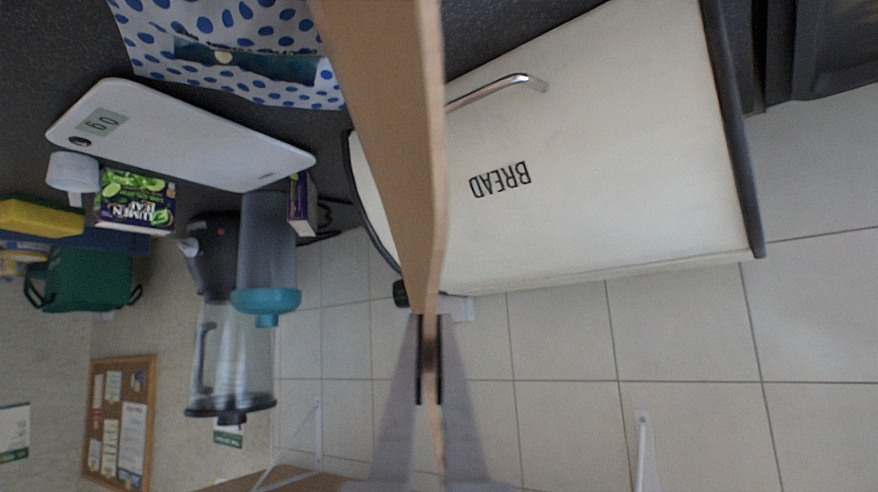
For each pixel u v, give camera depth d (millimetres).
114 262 1329
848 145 449
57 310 1466
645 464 525
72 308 1495
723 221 335
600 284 585
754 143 498
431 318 139
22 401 1659
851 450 422
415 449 742
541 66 339
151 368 1401
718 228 344
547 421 608
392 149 147
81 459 1753
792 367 456
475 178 392
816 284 452
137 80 375
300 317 979
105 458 1567
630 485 536
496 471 647
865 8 335
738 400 480
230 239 715
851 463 421
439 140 105
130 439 1451
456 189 409
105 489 1564
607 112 317
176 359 1334
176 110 392
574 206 367
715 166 302
